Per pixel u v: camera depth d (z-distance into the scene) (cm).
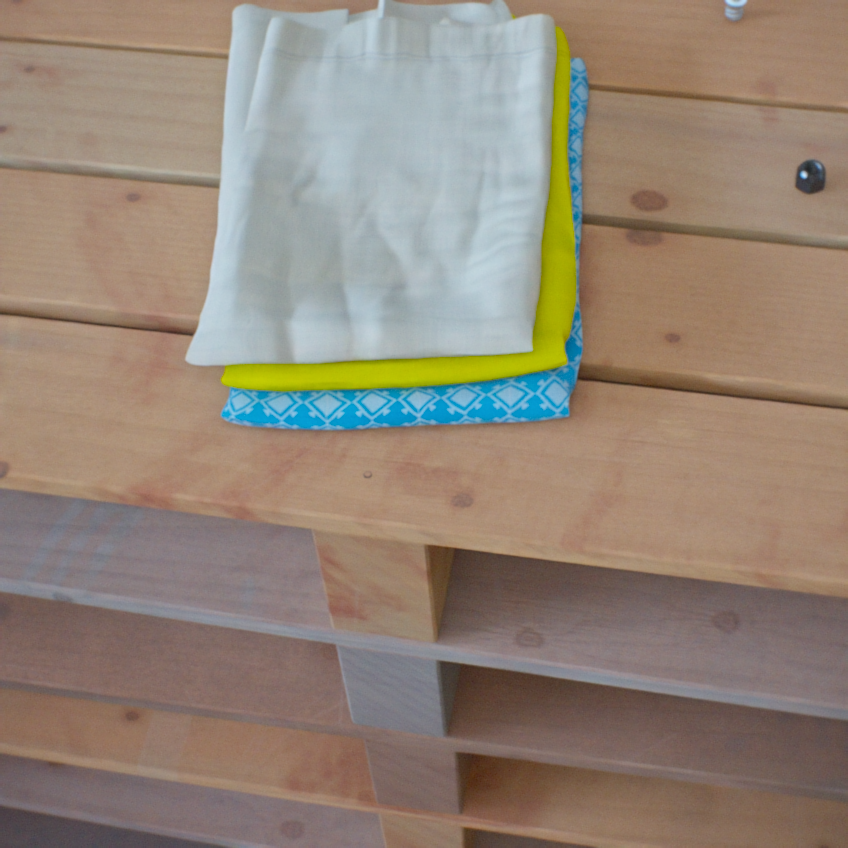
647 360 97.3
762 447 93.2
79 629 121.3
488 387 94.6
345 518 92.1
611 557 90.0
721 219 103.9
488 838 139.7
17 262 104.9
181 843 155.8
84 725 132.4
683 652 101.6
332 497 92.8
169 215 106.6
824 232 102.7
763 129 108.5
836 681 99.8
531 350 92.6
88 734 131.9
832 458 92.5
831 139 107.6
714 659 101.2
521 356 93.9
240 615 104.9
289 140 106.6
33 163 111.0
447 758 117.2
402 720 113.2
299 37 112.2
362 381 94.2
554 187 103.5
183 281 103.1
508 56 110.5
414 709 111.3
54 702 133.8
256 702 117.0
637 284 100.9
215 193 107.6
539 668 102.3
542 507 91.6
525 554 91.5
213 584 106.4
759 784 111.7
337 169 104.7
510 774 127.9
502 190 102.6
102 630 121.2
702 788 126.3
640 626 102.8
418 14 114.6
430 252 100.1
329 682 117.6
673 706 115.0
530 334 92.7
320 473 93.8
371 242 100.7
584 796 126.5
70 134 111.8
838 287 99.9
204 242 105.0
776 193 105.0
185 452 95.3
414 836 131.3
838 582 87.9
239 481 93.8
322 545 95.1
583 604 104.0
